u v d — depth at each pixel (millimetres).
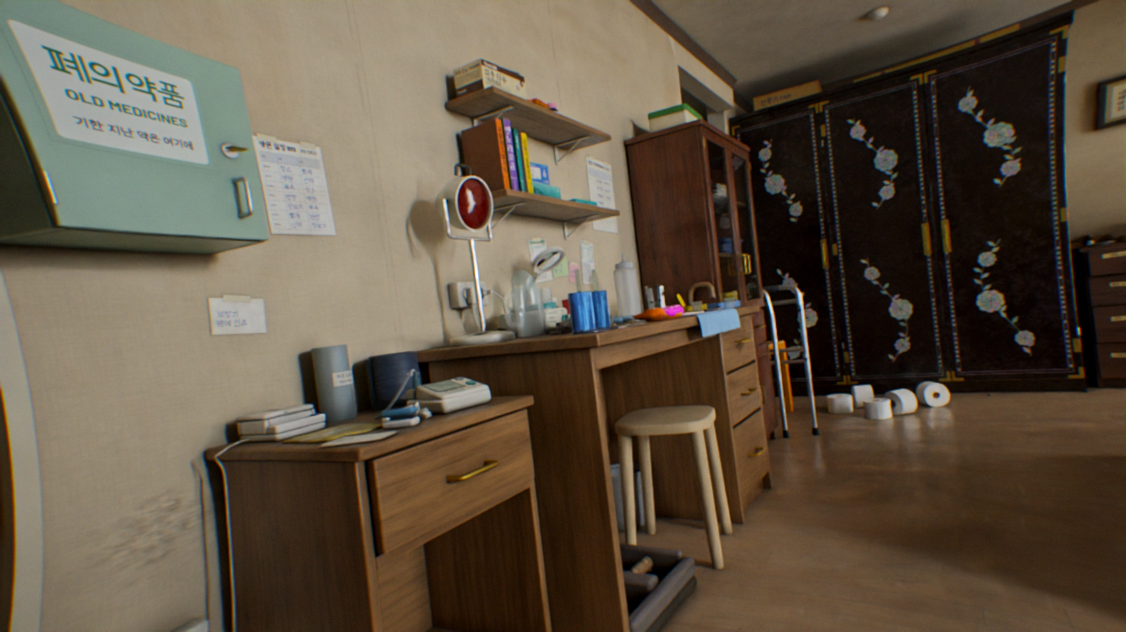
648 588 1523
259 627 1104
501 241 1930
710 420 1843
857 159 4061
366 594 963
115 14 1125
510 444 1248
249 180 1080
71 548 1005
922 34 3994
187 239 1013
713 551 1774
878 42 4001
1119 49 3965
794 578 1673
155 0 1174
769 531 2009
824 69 4341
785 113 4258
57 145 890
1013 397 3652
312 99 1399
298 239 1334
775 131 4299
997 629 1387
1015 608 1464
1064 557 1696
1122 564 1670
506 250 1948
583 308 1383
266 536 1079
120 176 932
